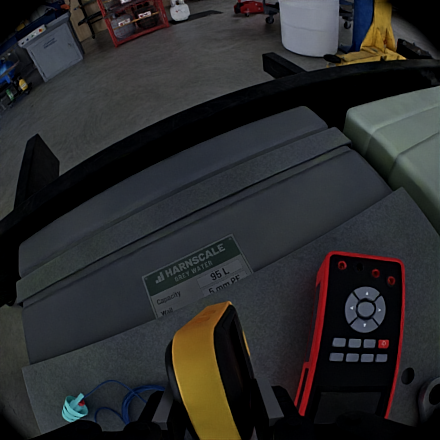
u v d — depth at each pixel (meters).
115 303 0.291
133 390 0.222
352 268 0.214
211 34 2.079
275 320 0.247
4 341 0.858
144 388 0.221
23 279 0.333
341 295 0.205
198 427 0.072
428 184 0.294
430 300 0.214
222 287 0.280
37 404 0.223
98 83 1.909
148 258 0.313
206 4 3.166
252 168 0.354
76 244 0.349
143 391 0.229
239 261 0.292
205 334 0.085
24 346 0.839
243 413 0.080
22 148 1.667
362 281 0.206
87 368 0.248
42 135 1.665
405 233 0.261
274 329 0.243
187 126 0.390
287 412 0.073
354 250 0.266
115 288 0.301
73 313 0.292
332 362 0.179
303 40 1.448
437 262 0.232
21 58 3.211
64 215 0.379
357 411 0.056
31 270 0.343
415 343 0.198
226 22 2.287
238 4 2.273
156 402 0.085
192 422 0.072
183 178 0.366
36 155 0.580
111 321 0.280
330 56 1.242
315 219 0.300
